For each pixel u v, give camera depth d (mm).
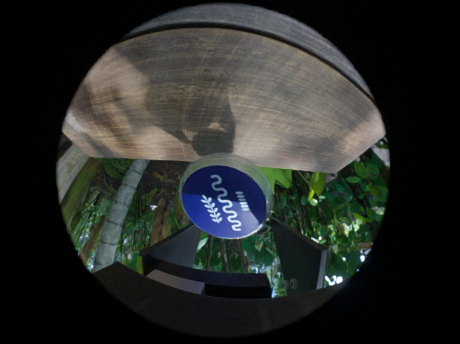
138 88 87
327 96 85
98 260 297
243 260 444
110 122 118
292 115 118
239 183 60
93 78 59
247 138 160
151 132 146
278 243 73
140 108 110
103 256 327
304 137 147
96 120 108
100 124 117
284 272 53
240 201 63
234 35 54
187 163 1126
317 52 52
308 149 170
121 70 65
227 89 99
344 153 166
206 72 83
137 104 104
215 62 75
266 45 59
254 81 90
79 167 200
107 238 390
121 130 135
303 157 191
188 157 202
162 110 117
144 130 142
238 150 184
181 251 57
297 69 71
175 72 80
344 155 171
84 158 216
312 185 734
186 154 195
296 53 59
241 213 66
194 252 76
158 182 1427
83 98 73
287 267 51
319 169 227
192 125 141
